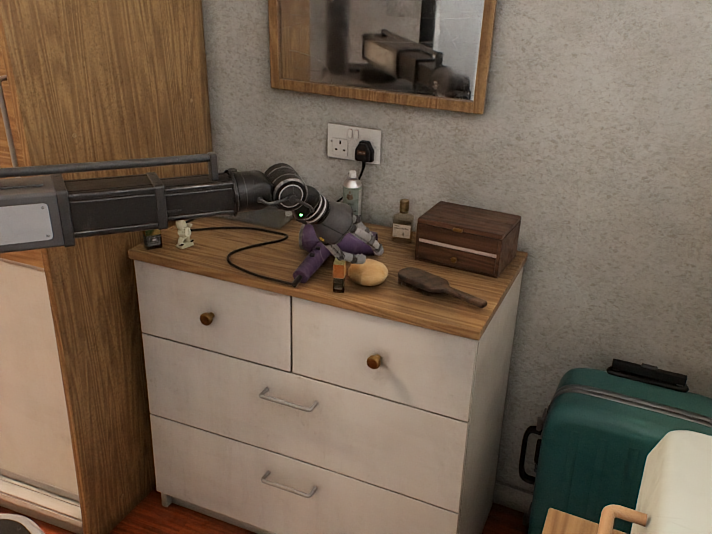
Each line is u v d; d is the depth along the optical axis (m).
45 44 1.489
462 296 1.509
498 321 1.634
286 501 1.853
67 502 1.977
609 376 1.730
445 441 1.580
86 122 1.620
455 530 1.663
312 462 1.766
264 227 1.885
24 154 1.506
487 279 1.644
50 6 1.485
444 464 1.605
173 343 1.803
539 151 1.700
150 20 1.744
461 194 1.817
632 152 1.623
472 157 1.769
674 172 1.605
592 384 1.698
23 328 1.794
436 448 1.597
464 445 1.563
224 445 1.868
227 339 1.726
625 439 1.580
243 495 1.910
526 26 1.612
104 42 1.626
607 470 1.627
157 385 1.884
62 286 1.650
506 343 1.801
